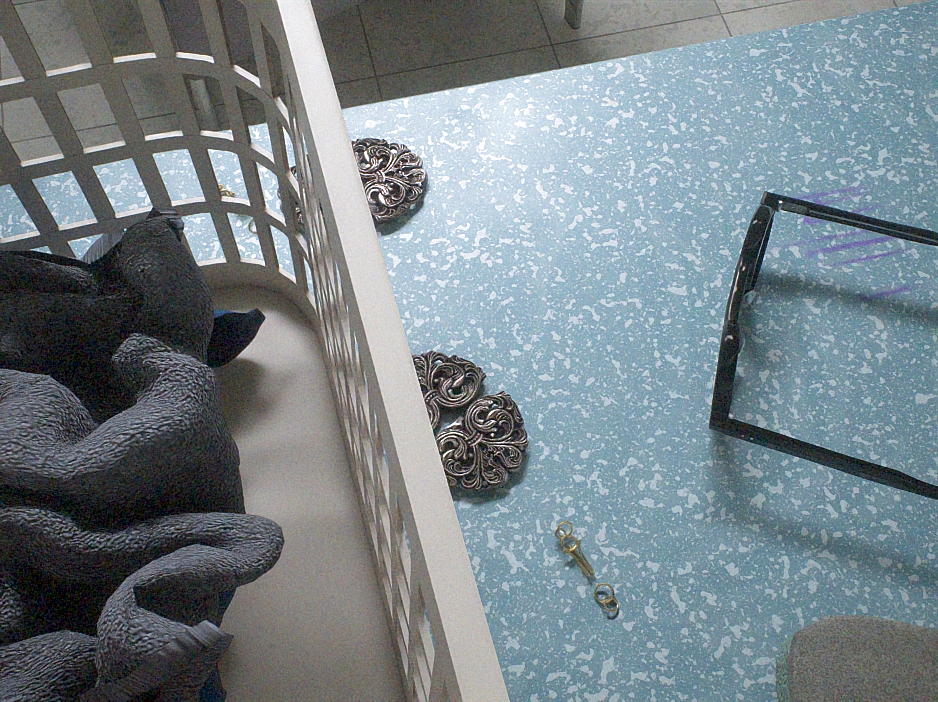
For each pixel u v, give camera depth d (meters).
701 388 0.492
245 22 1.317
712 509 0.465
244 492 0.464
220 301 0.508
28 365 0.365
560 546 0.457
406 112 0.567
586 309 0.512
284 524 0.457
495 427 0.477
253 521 0.342
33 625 0.329
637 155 0.554
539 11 1.816
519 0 1.827
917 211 0.539
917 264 0.524
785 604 0.446
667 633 0.440
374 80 1.744
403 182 0.539
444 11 1.815
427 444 0.242
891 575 0.452
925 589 0.449
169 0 1.227
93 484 0.325
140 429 0.329
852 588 0.449
